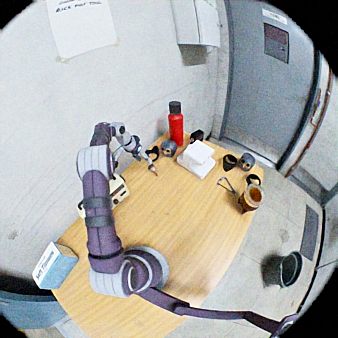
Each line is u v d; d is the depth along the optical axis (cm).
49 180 36.5
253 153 146.2
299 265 35.7
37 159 30.3
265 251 76.3
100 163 18.2
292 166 96.9
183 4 23.5
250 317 9.6
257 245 83.0
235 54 79.0
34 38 9.7
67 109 31.8
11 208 25.2
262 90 87.5
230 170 54.9
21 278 28.0
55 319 33.5
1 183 20.7
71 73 26.2
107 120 45.9
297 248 59.8
